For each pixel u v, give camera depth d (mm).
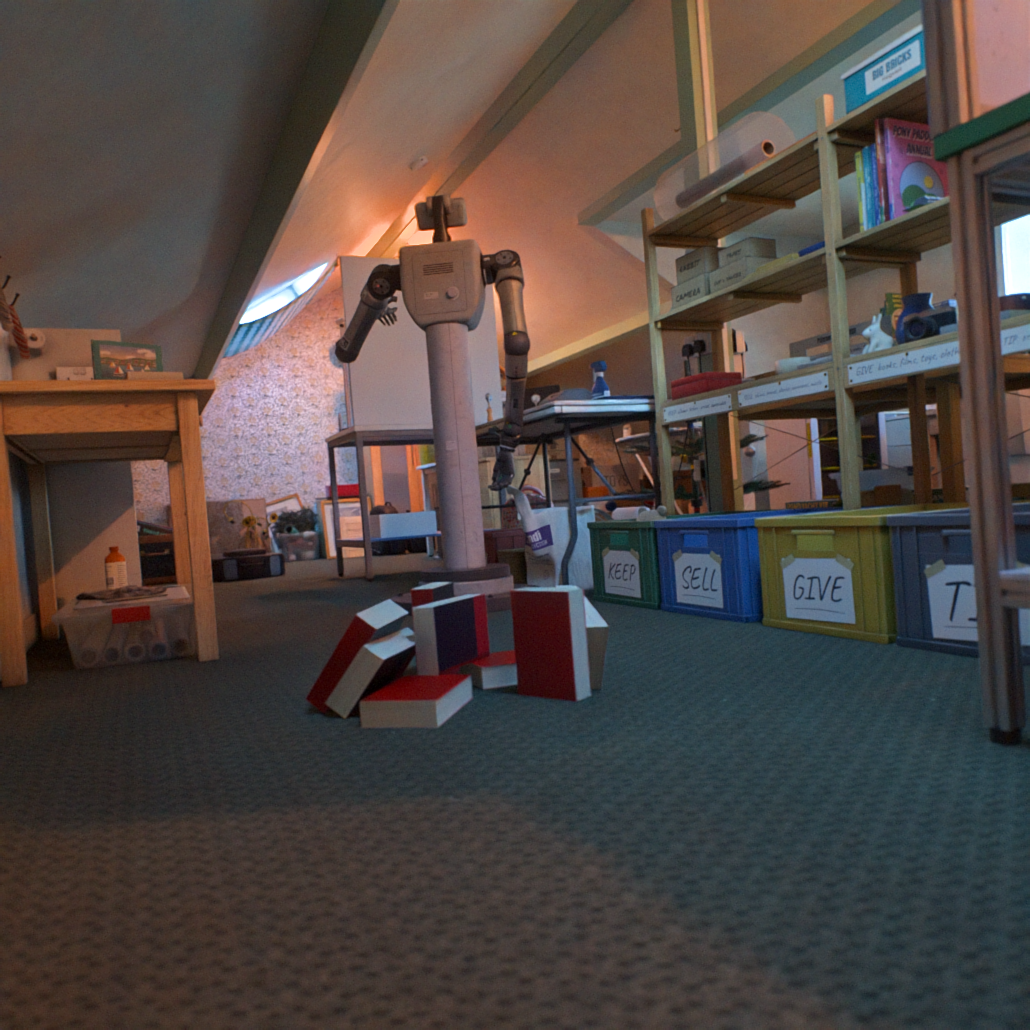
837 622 1883
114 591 2576
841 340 2240
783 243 5922
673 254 5555
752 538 2183
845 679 1473
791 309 5945
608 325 6481
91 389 2045
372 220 5544
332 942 685
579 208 5212
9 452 2675
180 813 1022
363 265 4386
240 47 2080
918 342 2021
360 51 2185
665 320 3000
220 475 7328
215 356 6042
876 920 660
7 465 2015
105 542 3008
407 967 639
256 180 3178
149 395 2135
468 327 3012
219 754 1273
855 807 891
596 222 5246
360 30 2125
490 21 3114
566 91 4307
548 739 1228
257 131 2698
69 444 2372
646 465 9047
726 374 2860
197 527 2166
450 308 2919
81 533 2978
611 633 2156
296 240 4652
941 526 1620
